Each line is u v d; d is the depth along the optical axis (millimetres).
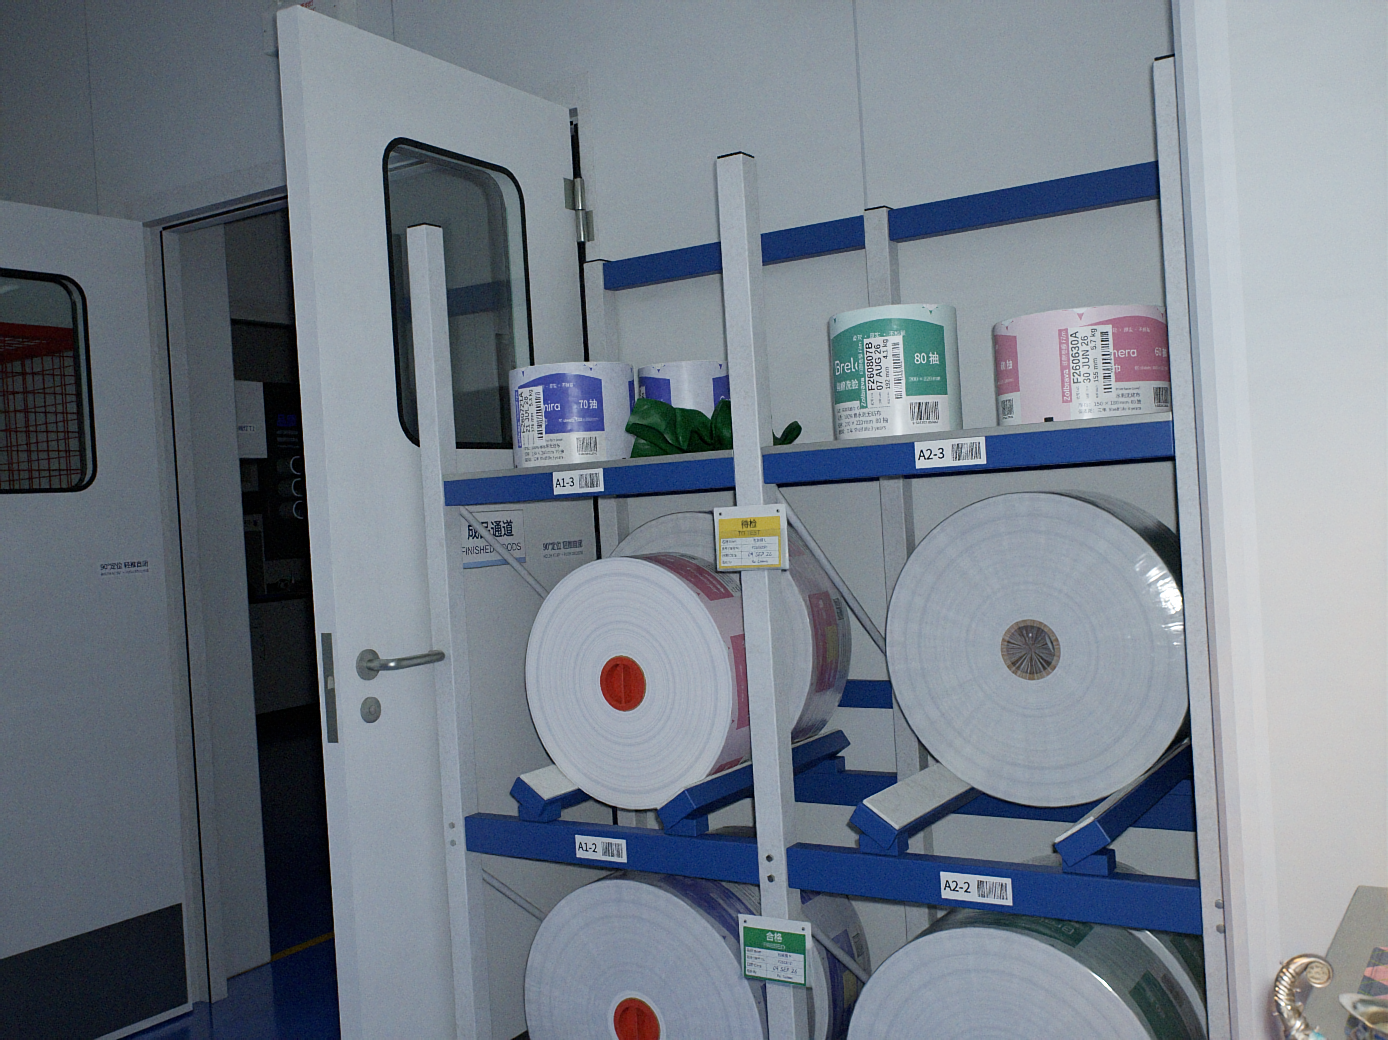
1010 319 1875
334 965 3922
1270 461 1425
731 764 2215
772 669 1976
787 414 2583
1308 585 1410
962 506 2400
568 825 2206
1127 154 2222
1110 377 1803
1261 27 1413
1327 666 1404
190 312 3853
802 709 2307
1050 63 2285
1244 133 1426
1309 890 1421
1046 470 2316
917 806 1969
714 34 2637
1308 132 1393
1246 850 1455
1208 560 1483
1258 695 1440
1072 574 2016
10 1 3899
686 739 2171
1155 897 1695
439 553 2321
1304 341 1403
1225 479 1452
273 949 4108
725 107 2630
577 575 2277
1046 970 1825
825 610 2353
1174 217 1646
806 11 2527
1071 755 2027
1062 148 2279
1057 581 2029
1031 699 2057
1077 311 1808
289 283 5418
